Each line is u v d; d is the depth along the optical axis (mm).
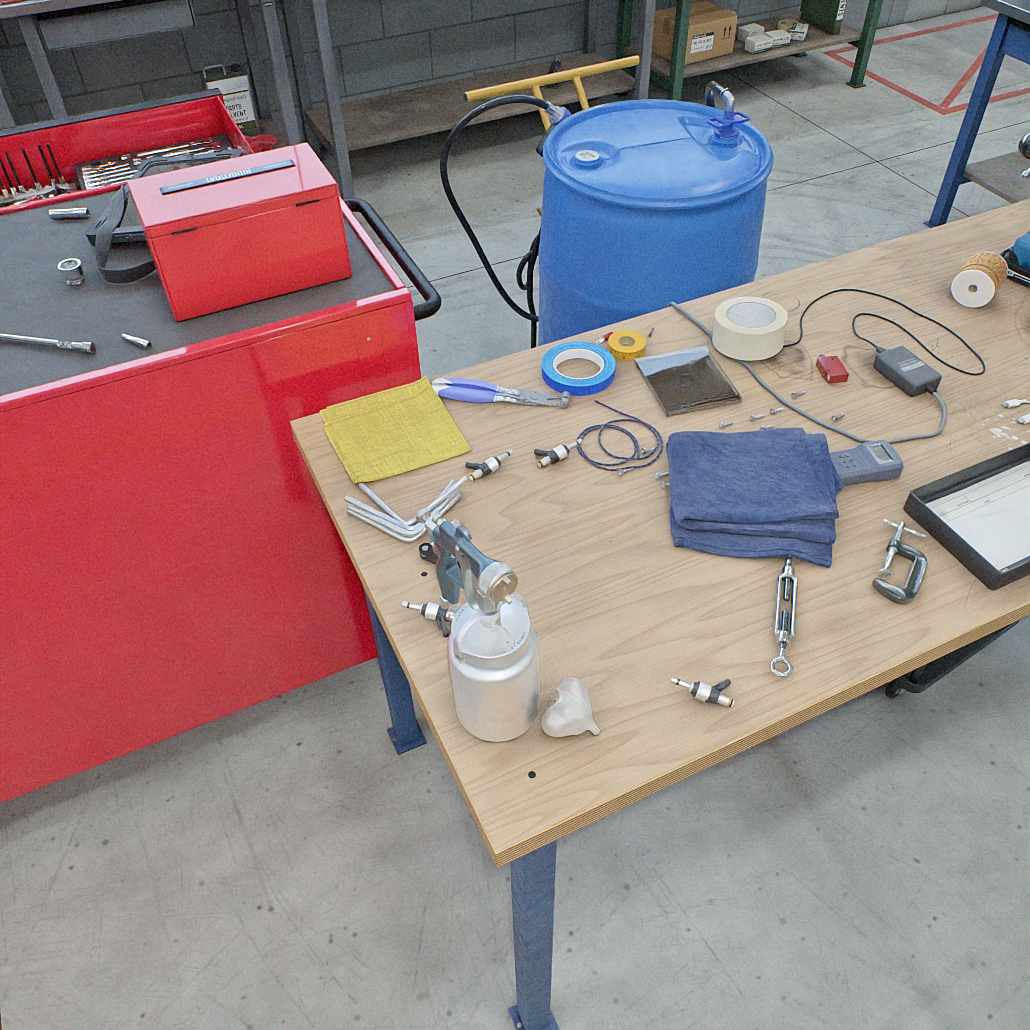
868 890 1799
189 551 1572
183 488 1479
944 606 1150
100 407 1322
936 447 1352
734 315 1533
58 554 1457
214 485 1503
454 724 1046
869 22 4258
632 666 1096
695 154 1989
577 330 2160
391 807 1936
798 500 1240
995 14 5115
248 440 1473
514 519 1266
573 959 1720
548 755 1017
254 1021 1657
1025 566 1155
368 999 1679
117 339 1366
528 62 4248
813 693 1066
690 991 1679
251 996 1686
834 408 1417
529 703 1000
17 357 1339
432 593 1178
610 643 1119
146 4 2969
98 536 1468
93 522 1447
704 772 1979
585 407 1429
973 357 1500
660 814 1915
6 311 1422
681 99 4398
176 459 1437
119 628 1617
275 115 3911
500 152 4042
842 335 1547
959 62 4653
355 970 1714
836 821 1898
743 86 4492
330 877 1835
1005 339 1532
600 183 1933
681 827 1894
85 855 1875
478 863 1850
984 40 4853
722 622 1138
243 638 1774
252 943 1750
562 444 1370
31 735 1696
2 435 1284
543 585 1184
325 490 1311
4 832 1912
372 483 1320
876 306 1605
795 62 4690
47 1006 1680
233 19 3604
